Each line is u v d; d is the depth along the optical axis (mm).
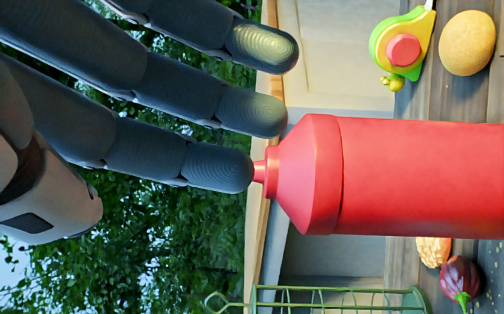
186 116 135
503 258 367
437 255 456
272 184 273
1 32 93
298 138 269
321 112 895
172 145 125
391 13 1224
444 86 485
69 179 86
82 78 117
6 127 58
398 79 557
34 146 71
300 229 278
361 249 1789
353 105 899
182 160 127
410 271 555
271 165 272
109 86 120
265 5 1205
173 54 9213
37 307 10583
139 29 18976
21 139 61
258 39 129
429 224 266
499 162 259
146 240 5586
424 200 256
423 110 537
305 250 1794
